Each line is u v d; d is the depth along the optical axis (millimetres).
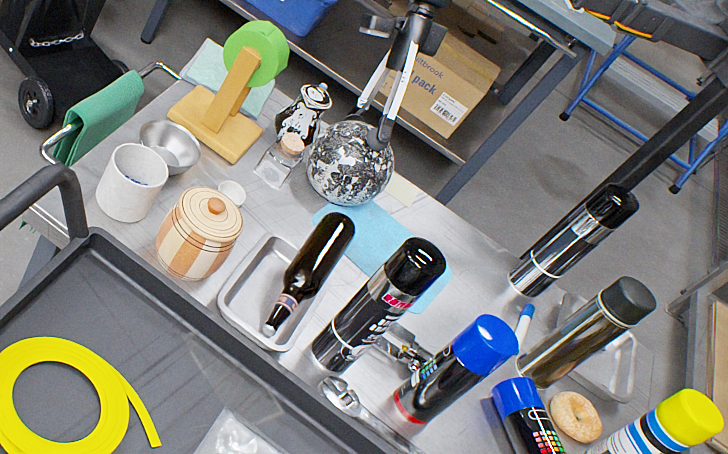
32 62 2532
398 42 1391
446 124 2662
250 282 1272
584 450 1294
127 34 2982
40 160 2405
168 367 1028
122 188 1215
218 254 1180
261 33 1331
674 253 3330
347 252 1401
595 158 3625
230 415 1013
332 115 3108
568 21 2187
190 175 1392
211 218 1170
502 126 2465
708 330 2788
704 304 2890
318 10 2688
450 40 2703
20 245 2173
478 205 3058
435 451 1186
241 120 1507
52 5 2396
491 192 3147
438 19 3232
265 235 1313
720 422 1134
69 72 2564
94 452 908
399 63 1387
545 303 1507
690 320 2839
